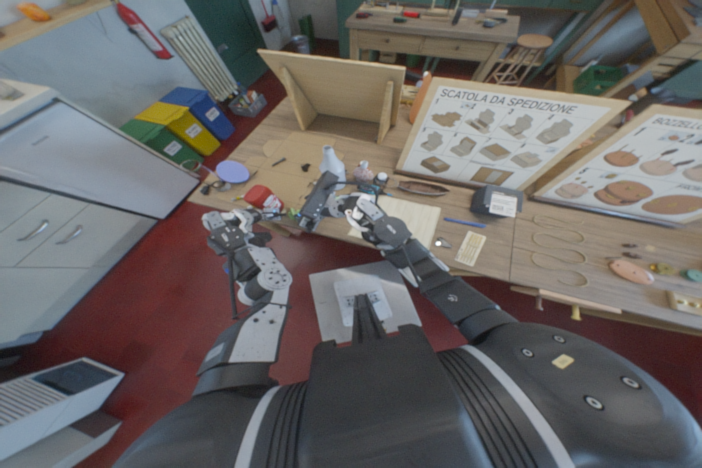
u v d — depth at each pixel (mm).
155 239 1445
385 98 565
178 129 1480
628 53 1970
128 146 1125
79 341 1160
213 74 1760
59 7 1010
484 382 133
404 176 694
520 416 115
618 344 1100
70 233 1067
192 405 143
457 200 646
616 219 604
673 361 1061
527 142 512
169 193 1440
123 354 1127
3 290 937
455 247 574
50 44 1048
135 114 1468
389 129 804
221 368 176
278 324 241
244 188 682
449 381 127
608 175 522
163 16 1395
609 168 509
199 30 1536
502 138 520
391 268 864
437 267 324
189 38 1532
